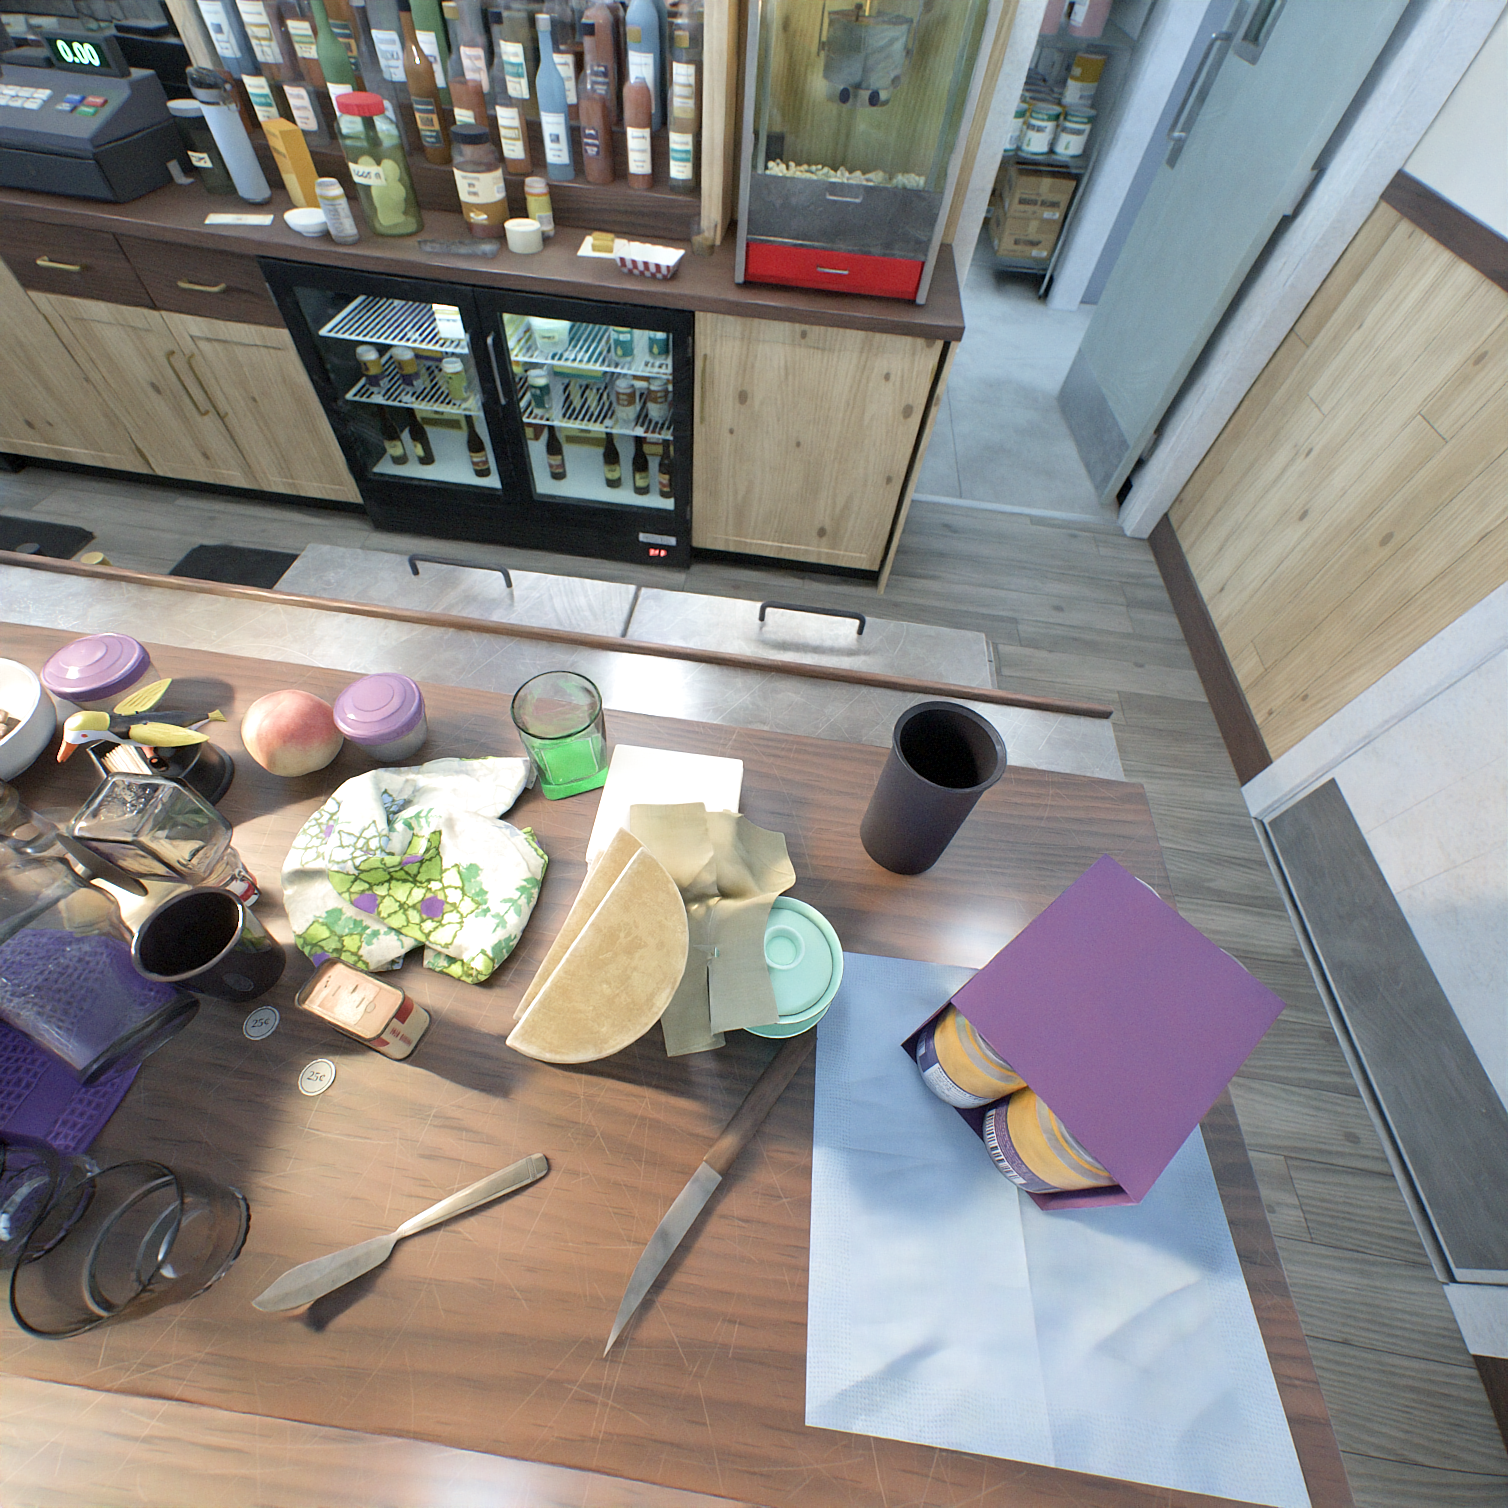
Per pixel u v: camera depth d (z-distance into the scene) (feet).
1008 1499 1.287
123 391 7.408
